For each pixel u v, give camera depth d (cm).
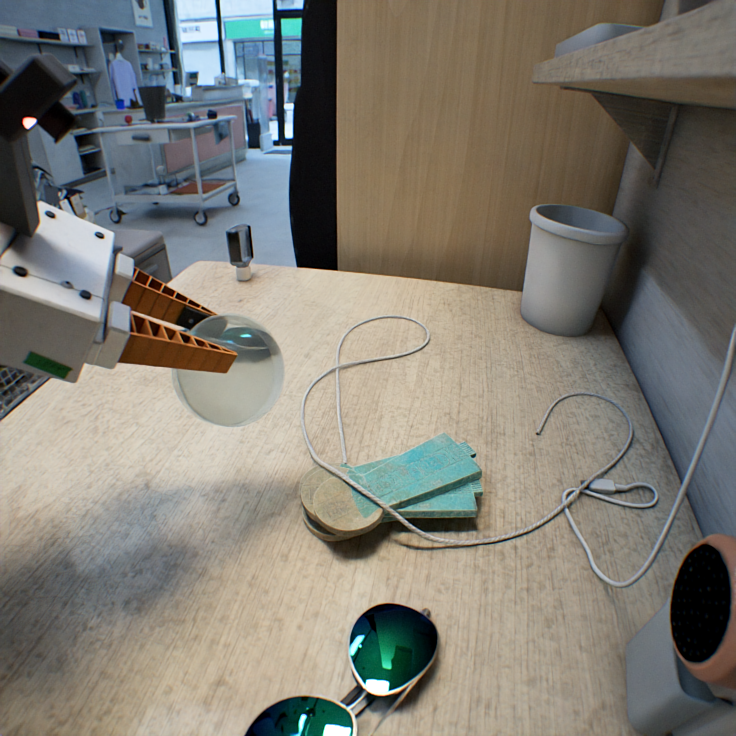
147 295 26.6
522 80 57.8
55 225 22.4
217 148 533.4
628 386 50.1
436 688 24.0
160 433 40.8
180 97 485.5
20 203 17.9
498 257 73.8
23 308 17.0
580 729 21.9
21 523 31.0
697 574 18.8
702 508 34.4
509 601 28.8
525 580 30.2
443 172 67.5
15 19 408.4
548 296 56.7
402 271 78.3
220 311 61.0
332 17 60.4
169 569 29.4
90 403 43.7
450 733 21.9
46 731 20.5
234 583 29.1
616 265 63.2
